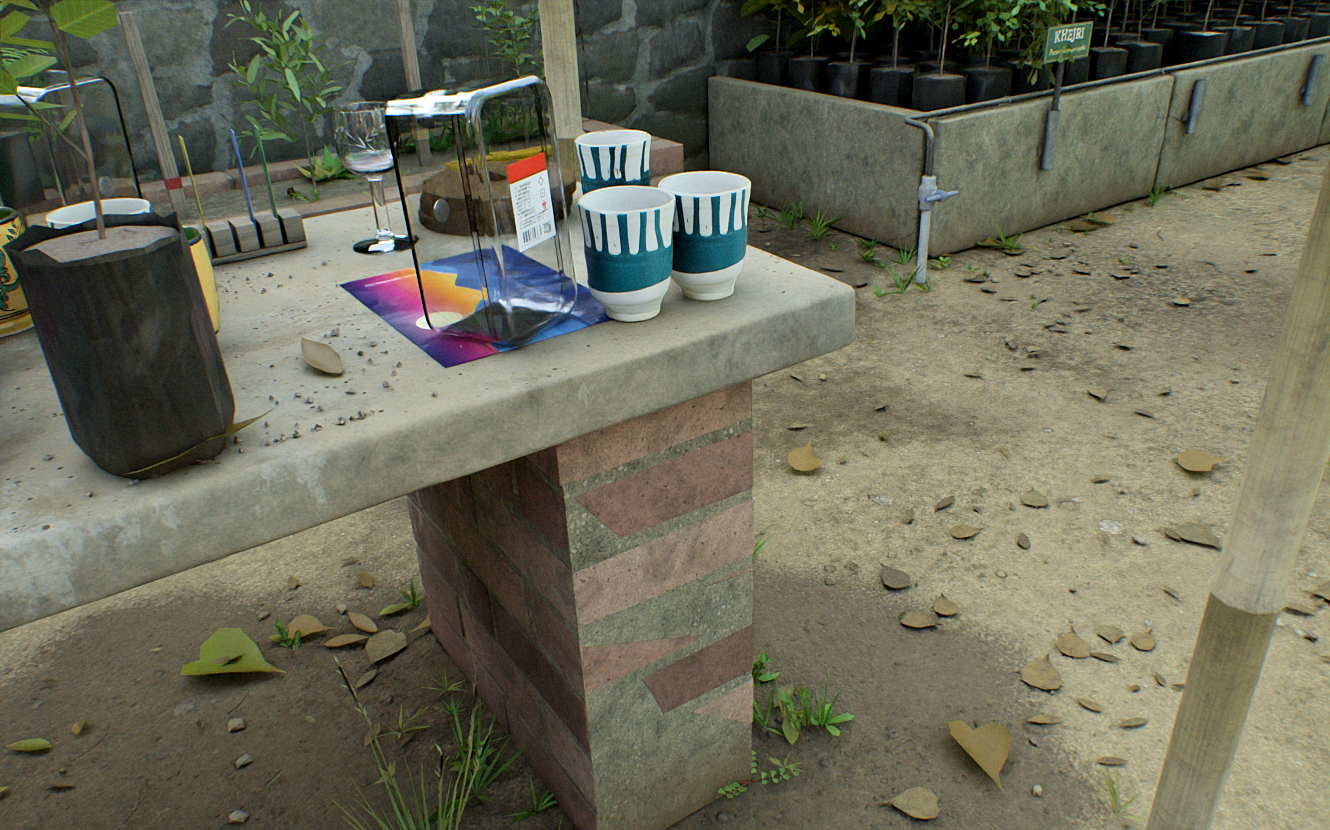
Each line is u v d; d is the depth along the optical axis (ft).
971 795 3.796
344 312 2.902
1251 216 10.316
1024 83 9.741
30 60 2.007
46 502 1.997
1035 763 3.919
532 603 3.342
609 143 3.507
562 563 2.993
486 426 2.384
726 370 2.751
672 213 2.640
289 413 2.320
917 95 9.251
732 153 11.394
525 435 2.457
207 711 4.341
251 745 4.155
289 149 9.167
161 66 8.358
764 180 11.050
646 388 2.615
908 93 9.636
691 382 2.694
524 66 10.148
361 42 9.175
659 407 2.663
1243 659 2.383
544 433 2.488
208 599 5.065
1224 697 2.443
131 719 4.318
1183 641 4.531
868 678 4.387
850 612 4.801
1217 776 2.568
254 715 4.313
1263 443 2.167
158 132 7.476
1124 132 10.330
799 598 4.912
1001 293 8.562
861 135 9.602
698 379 2.705
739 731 3.731
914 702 4.244
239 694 4.433
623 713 3.318
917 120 8.970
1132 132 10.417
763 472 6.007
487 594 3.759
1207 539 5.201
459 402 2.343
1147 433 6.271
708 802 3.790
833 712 4.216
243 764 4.045
